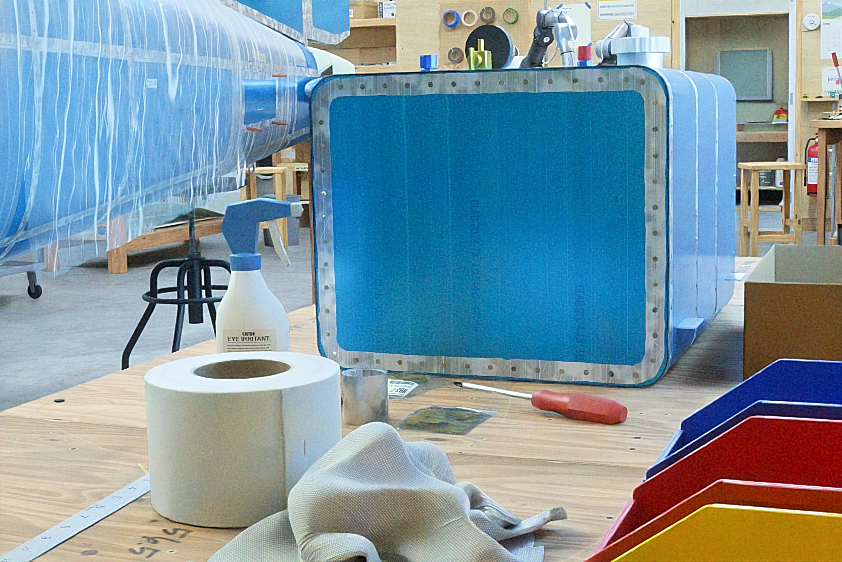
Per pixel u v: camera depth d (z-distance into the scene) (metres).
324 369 0.997
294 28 4.053
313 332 1.779
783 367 0.925
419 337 1.465
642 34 1.710
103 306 6.659
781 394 0.928
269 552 0.873
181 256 8.933
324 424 0.972
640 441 1.164
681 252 1.424
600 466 1.086
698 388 1.375
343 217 1.479
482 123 1.404
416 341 1.467
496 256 1.419
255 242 1.382
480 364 1.443
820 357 1.354
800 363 0.920
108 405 1.355
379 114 1.446
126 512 0.986
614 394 1.356
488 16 8.245
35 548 0.902
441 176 1.430
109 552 0.896
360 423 1.245
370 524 0.848
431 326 1.458
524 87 1.382
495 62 1.772
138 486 1.051
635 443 1.157
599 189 1.367
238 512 0.941
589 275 1.383
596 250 1.377
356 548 0.806
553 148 1.379
